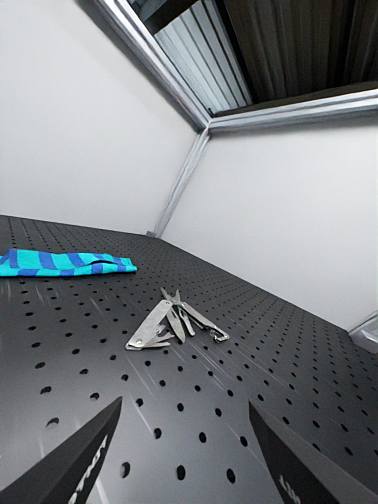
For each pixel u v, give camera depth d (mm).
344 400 190
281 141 492
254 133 543
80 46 351
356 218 394
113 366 146
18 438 91
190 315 249
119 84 425
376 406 196
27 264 248
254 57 2922
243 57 2955
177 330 211
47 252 318
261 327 294
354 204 395
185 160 694
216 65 3264
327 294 432
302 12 2182
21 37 306
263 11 2290
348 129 399
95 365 142
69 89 380
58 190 492
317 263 444
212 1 2267
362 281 390
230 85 3632
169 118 550
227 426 128
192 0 2067
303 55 2647
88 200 561
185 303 270
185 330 222
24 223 438
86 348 154
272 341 261
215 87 3784
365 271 386
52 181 469
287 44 2571
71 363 137
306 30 2343
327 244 429
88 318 190
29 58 324
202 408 135
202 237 692
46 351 140
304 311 451
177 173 711
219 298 359
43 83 353
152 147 577
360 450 142
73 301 209
